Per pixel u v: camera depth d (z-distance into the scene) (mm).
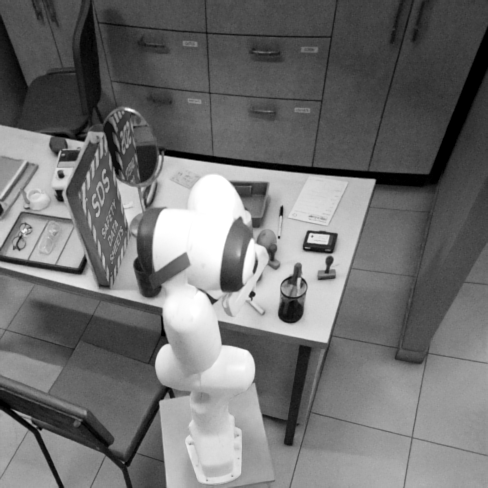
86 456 2120
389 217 2582
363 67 2277
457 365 2108
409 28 2131
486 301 2247
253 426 1366
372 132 2465
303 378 1577
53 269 1592
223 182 778
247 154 2773
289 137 2618
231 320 1408
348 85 2348
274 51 2349
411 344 2067
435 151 2444
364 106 2391
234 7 2283
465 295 2279
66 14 2597
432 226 2312
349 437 2007
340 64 2297
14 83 3115
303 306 1344
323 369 2187
